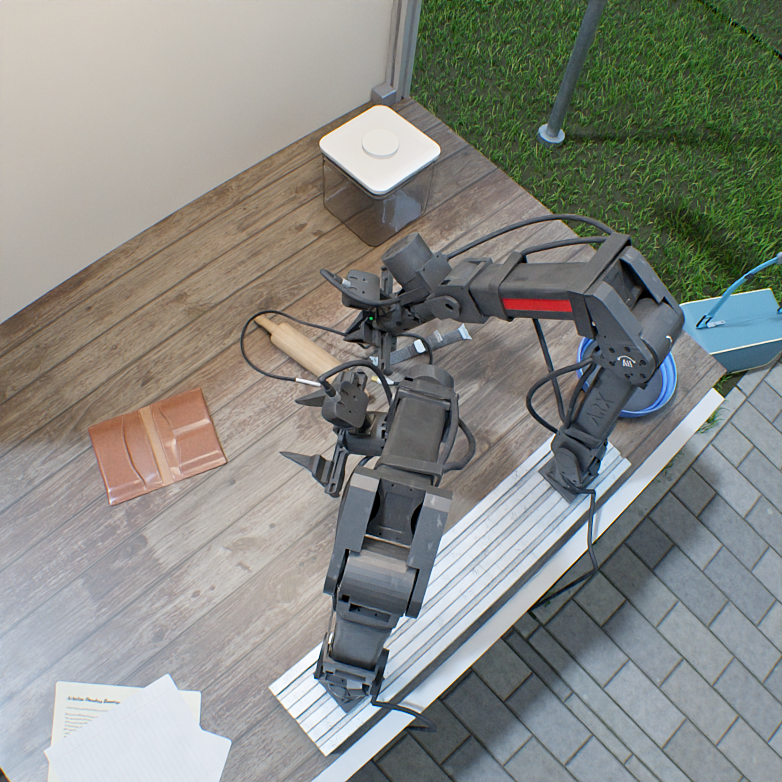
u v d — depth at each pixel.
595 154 2.493
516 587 1.018
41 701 0.887
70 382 1.106
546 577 1.031
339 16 1.189
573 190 2.379
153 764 0.865
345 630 0.674
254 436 1.092
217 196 1.299
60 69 0.879
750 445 2.009
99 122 0.997
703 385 1.198
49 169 0.992
